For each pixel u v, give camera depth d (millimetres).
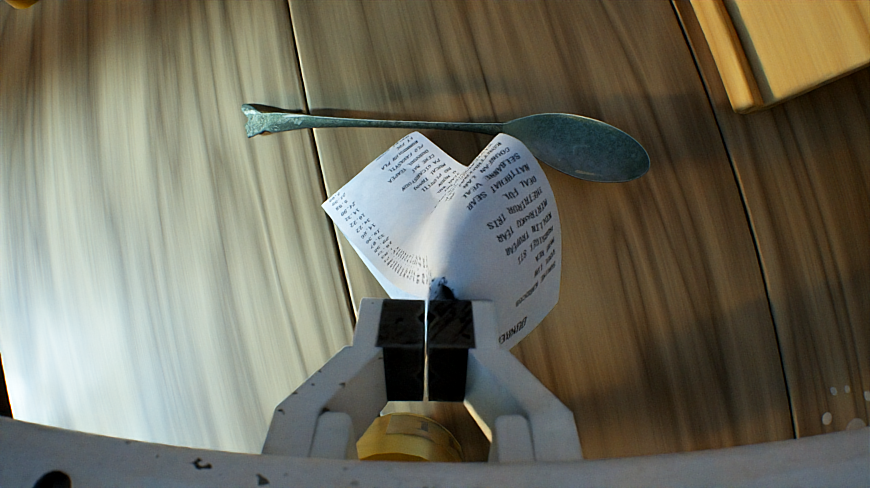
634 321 221
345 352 90
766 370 219
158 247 220
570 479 60
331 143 227
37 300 215
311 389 81
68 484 53
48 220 220
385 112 229
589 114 231
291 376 215
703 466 60
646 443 214
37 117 226
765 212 228
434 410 214
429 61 233
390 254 179
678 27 239
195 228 221
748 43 215
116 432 209
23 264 217
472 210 116
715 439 215
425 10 236
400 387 99
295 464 61
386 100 230
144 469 57
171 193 223
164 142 226
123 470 57
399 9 236
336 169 226
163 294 217
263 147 226
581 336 219
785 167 231
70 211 221
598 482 59
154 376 213
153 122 227
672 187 228
